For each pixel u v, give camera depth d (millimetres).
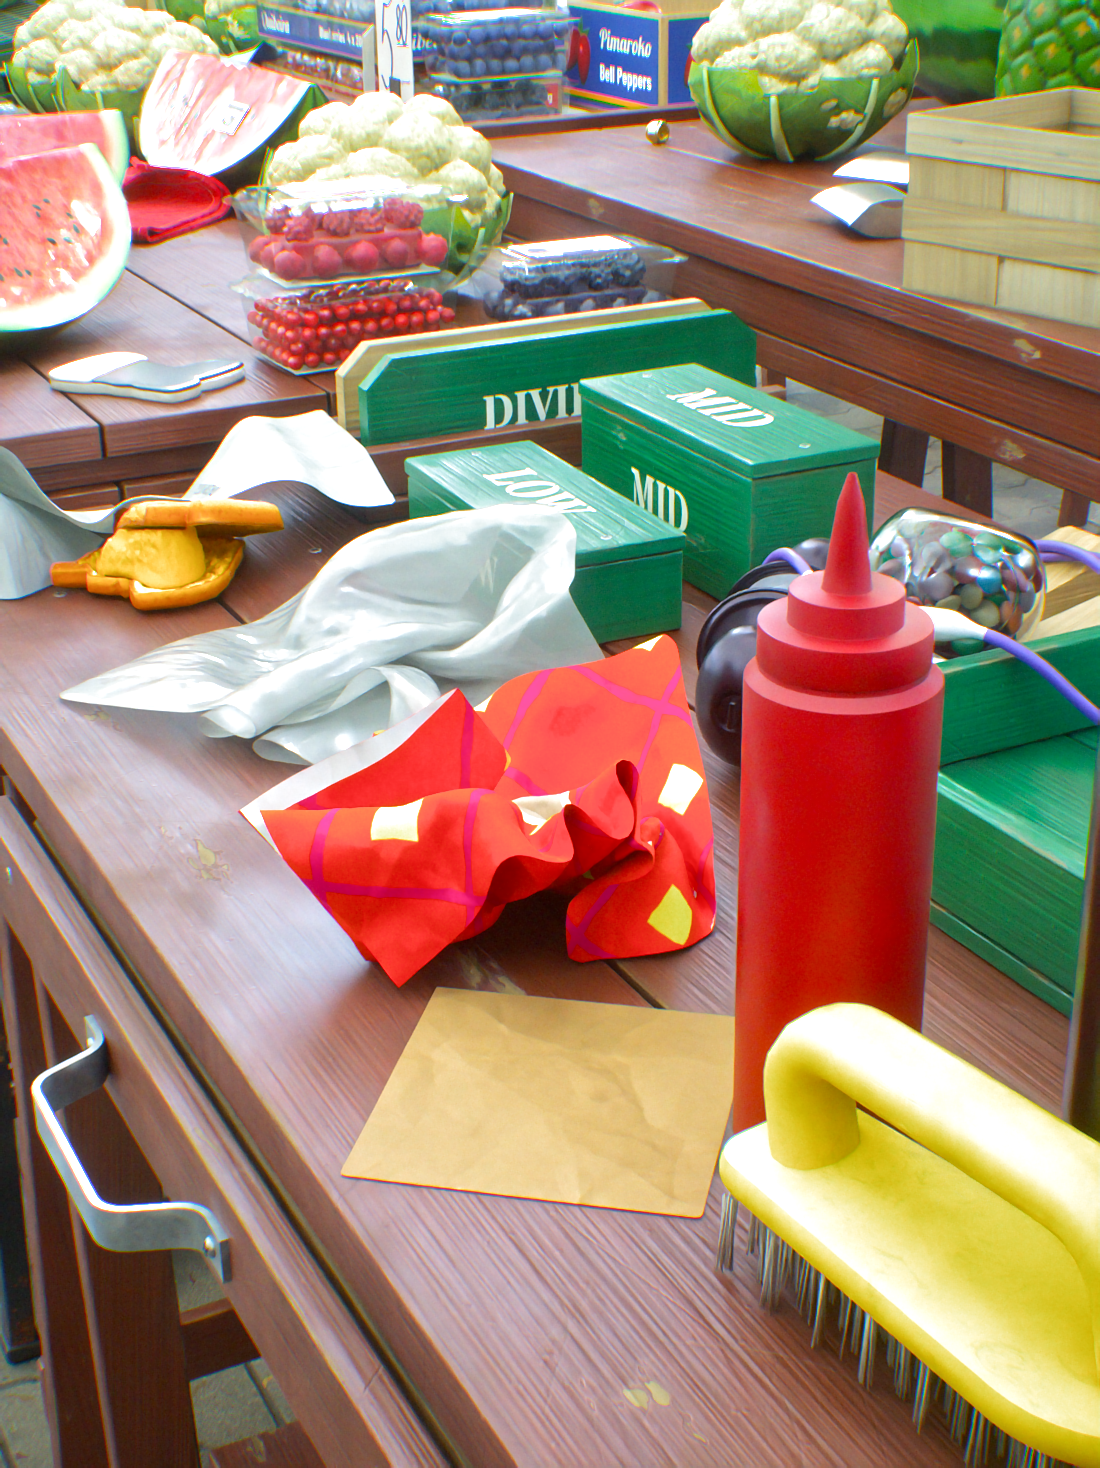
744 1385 559
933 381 1280
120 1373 1205
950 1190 575
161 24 2071
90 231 1462
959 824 750
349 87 2034
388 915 735
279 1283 643
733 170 1664
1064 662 891
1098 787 544
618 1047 707
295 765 914
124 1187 1179
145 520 1082
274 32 2169
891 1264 547
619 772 734
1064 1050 703
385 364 1203
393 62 1885
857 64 1626
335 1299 634
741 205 1530
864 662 570
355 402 1237
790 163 1690
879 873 593
